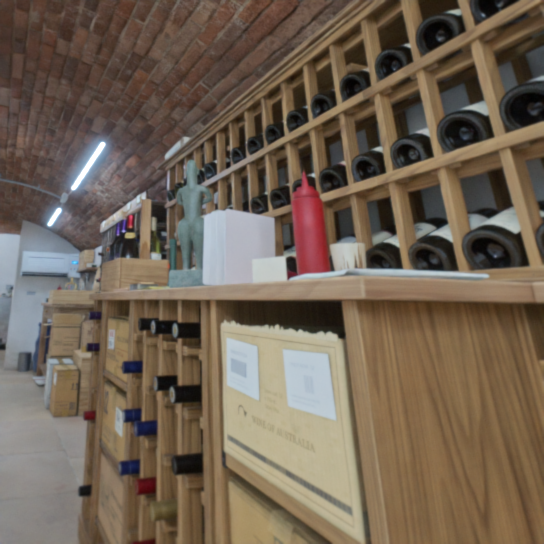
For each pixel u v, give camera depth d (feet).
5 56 6.648
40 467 7.298
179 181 6.445
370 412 1.503
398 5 3.019
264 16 4.375
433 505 1.476
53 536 5.168
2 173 12.801
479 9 2.328
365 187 2.909
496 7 2.314
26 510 5.792
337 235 4.558
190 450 2.881
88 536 4.740
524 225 2.012
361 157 2.940
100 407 5.031
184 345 3.095
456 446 1.581
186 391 2.785
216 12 4.661
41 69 6.894
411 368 1.626
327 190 3.301
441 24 2.549
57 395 10.600
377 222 4.153
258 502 2.071
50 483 6.668
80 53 6.228
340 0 3.838
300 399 1.849
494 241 2.152
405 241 2.604
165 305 3.562
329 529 1.620
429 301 1.752
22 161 11.458
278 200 3.928
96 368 5.668
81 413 10.646
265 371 2.118
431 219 2.958
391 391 1.555
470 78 3.320
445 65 2.615
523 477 1.633
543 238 1.895
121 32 5.545
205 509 2.470
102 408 5.033
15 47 6.394
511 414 1.710
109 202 11.846
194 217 3.623
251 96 4.504
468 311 1.810
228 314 2.687
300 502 1.784
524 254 2.005
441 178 2.434
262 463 2.041
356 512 1.511
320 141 3.543
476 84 3.359
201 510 2.786
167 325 3.294
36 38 6.090
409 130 3.949
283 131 3.985
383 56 2.883
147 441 3.503
